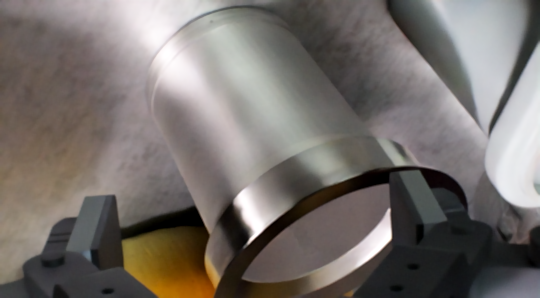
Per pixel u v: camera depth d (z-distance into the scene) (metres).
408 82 0.407
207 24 0.335
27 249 0.382
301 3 0.353
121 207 0.387
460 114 0.437
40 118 0.339
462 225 0.205
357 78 0.392
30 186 0.359
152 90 0.341
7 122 0.334
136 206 0.391
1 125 0.334
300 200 0.272
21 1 0.303
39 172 0.356
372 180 0.278
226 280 0.282
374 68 0.392
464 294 0.188
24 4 0.305
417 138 0.436
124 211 0.390
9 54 0.315
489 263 0.202
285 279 0.336
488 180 0.472
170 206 0.399
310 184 0.281
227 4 0.339
